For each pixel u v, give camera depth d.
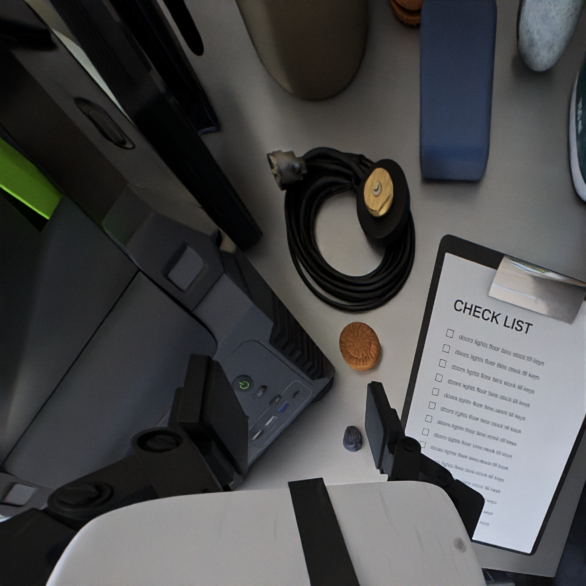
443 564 0.062
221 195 0.169
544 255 0.212
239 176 0.195
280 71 0.173
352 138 0.191
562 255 0.212
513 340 0.224
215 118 0.181
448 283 0.212
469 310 0.217
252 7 0.151
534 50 0.169
